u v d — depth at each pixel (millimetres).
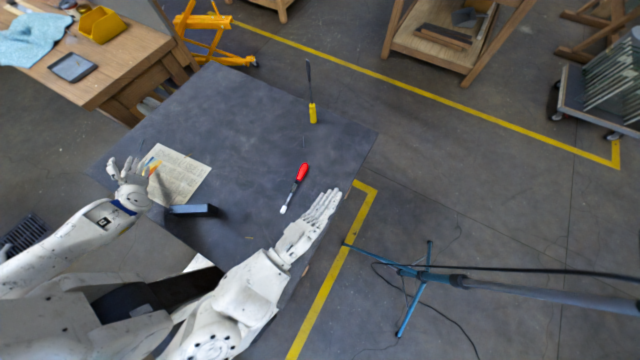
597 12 2504
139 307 509
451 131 1852
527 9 1411
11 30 974
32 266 426
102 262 1426
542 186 1634
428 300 1323
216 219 743
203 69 1057
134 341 445
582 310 1295
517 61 2216
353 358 1206
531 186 1634
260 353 1218
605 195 1600
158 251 1453
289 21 2524
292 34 2422
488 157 1742
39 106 2000
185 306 632
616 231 1489
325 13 2587
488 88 2060
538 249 1443
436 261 1416
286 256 358
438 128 1866
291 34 2422
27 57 950
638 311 271
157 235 1498
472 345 1227
